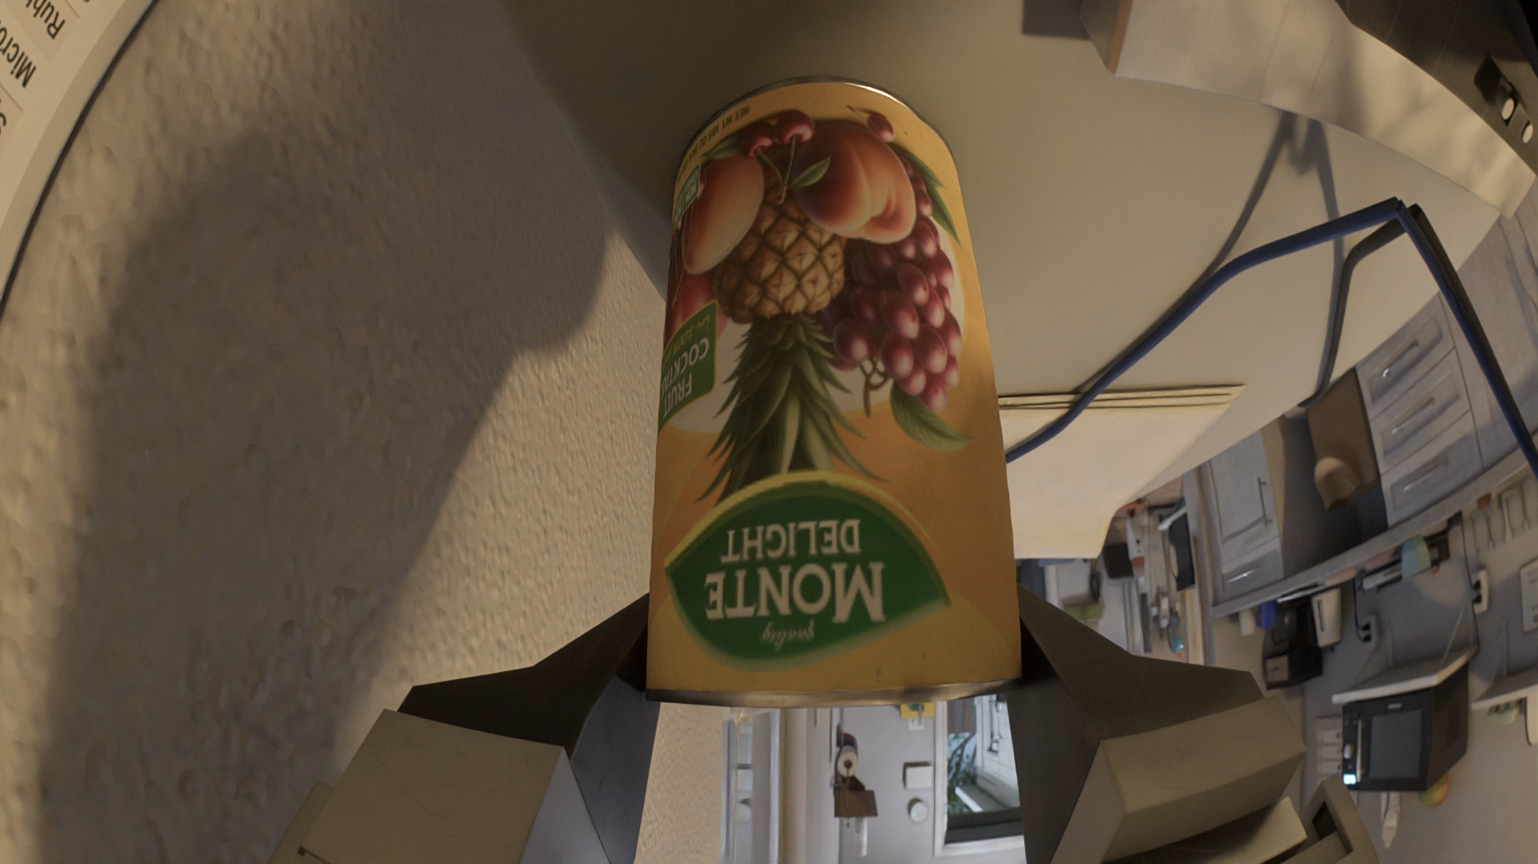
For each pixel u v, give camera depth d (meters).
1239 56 0.060
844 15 0.092
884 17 0.092
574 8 0.090
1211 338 0.172
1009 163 0.121
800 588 0.079
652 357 0.365
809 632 0.077
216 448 0.081
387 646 0.132
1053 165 0.118
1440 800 0.500
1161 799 0.052
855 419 0.084
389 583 0.135
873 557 0.079
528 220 0.214
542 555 0.222
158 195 0.060
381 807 0.064
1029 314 0.176
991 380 0.101
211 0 0.060
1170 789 0.053
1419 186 0.066
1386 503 0.836
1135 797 0.054
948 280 0.097
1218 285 0.136
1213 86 0.068
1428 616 0.821
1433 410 0.614
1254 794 0.051
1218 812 0.052
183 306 0.071
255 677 0.087
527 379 0.215
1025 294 0.166
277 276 0.097
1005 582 0.088
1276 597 1.483
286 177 0.096
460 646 0.165
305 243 0.105
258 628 0.090
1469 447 0.465
